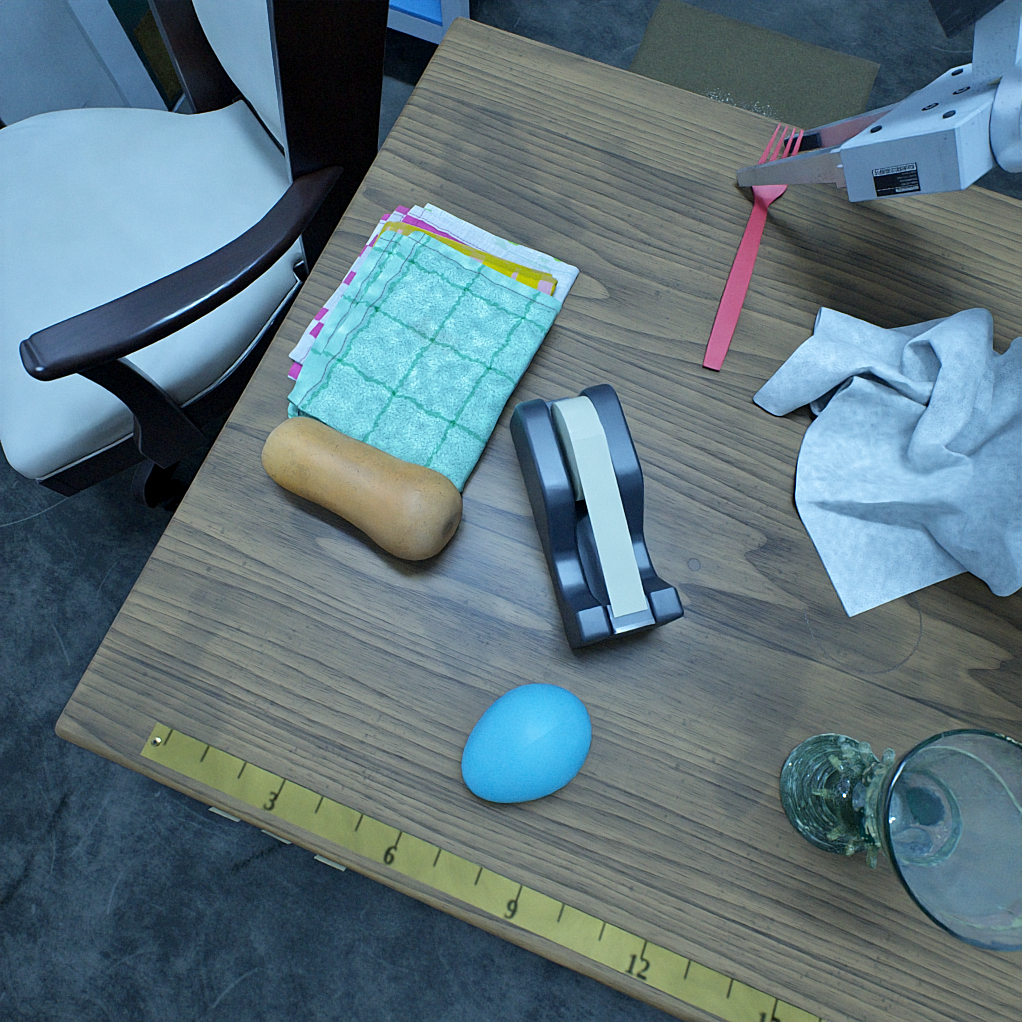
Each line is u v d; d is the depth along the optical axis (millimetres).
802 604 433
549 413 391
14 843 1216
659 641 425
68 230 946
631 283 496
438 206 511
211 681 414
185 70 1063
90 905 1191
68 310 922
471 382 438
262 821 394
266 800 395
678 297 494
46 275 930
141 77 1514
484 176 520
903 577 437
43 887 1197
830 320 474
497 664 420
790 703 416
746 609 432
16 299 926
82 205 958
